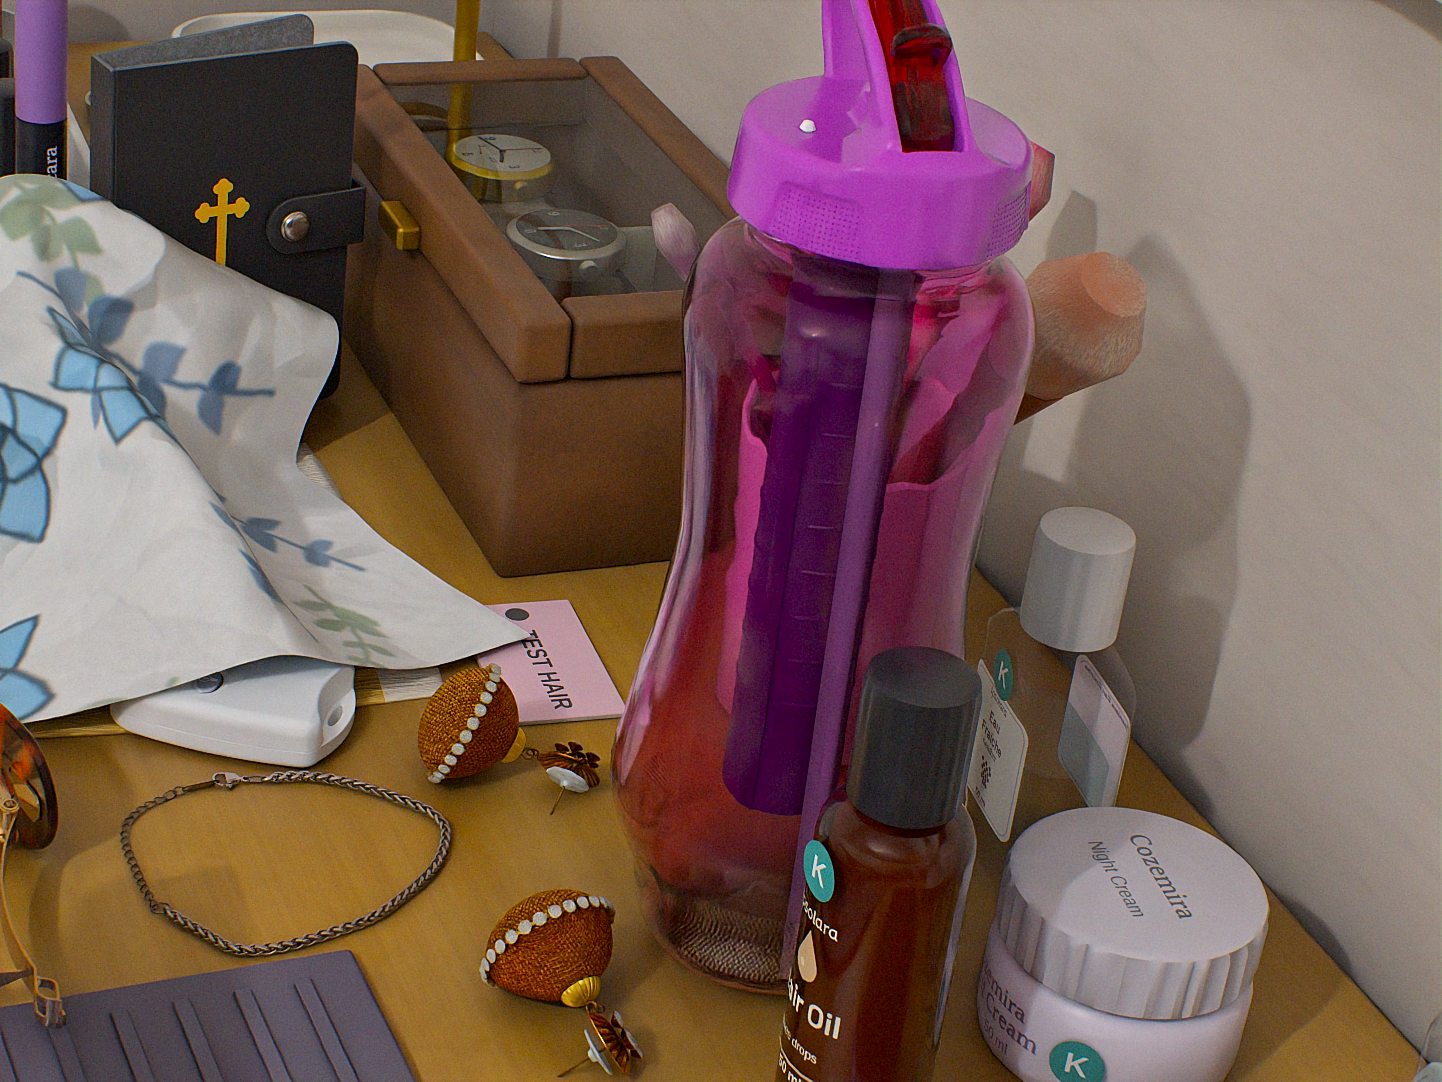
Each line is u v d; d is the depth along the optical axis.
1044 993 0.648
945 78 0.584
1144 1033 0.641
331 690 0.751
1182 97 0.756
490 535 0.835
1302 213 0.711
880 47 0.579
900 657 0.584
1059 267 0.682
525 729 0.766
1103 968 0.634
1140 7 0.770
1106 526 0.694
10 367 0.794
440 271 0.855
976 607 0.851
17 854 0.693
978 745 0.727
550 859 0.716
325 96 0.865
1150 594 0.794
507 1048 0.651
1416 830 0.692
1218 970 0.639
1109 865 0.660
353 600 0.808
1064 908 0.643
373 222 0.913
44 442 0.801
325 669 0.752
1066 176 0.814
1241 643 0.754
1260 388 0.735
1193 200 0.755
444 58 1.181
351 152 0.880
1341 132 0.693
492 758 0.732
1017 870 0.654
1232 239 0.740
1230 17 0.732
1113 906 0.646
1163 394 0.778
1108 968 0.635
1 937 0.665
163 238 0.837
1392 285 0.680
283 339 0.861
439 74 0.952
